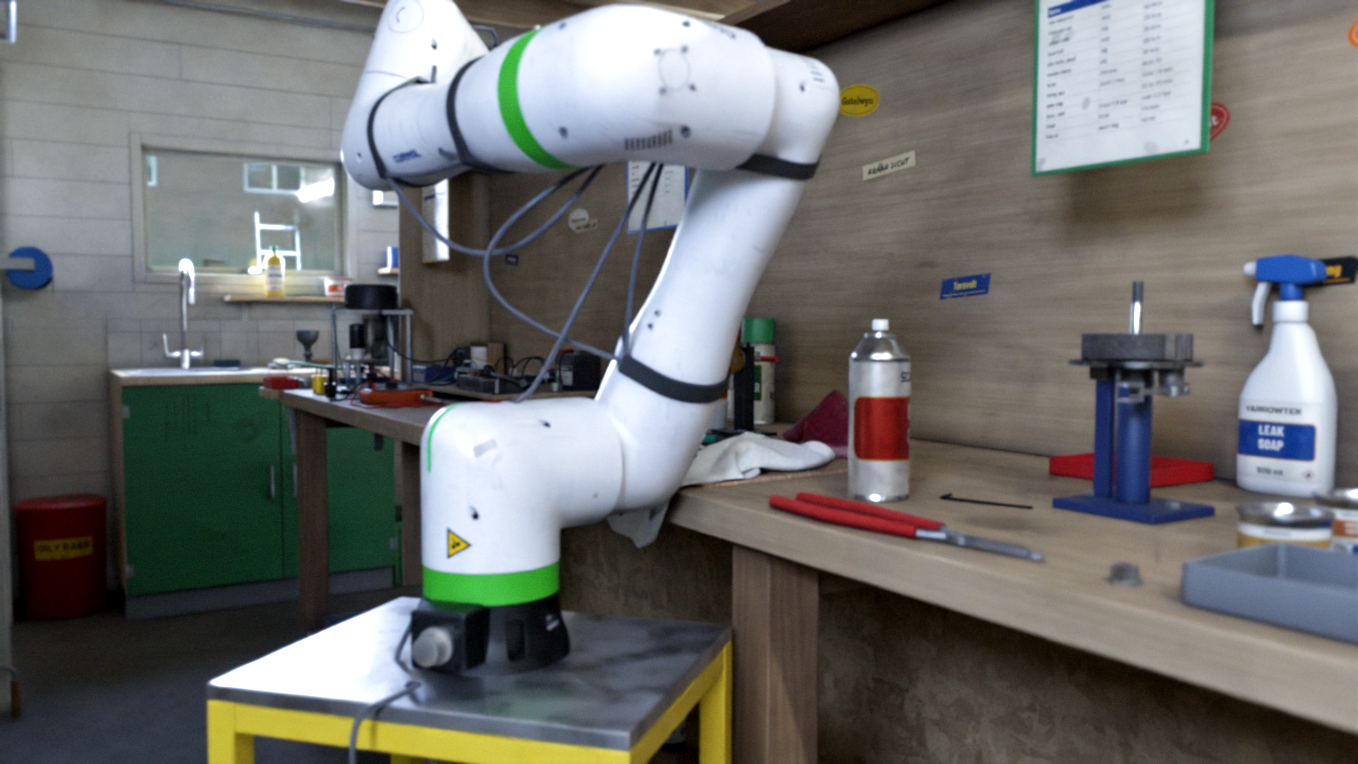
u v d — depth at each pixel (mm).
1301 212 1256
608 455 1100
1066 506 1124
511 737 913
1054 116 1272
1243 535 849
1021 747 1634
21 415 4222
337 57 4775
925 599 907
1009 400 1633
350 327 2953
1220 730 1360
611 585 2754
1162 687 1428
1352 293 1211
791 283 2081
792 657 1180
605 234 2725
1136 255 1442
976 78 1670
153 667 3442
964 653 1727
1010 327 1628
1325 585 784
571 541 2946
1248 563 788
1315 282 1207
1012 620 828
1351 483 1218
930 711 1796
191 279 4230
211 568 4063
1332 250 1228
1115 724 1491
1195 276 1371
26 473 4241
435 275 3316
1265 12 1285
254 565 4143
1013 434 1629
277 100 4654
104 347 4360
